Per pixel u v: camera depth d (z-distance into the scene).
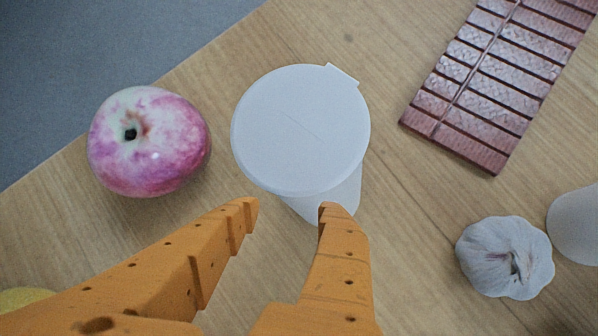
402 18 0.292
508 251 0.197
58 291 0.275
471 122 0.255
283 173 0.130
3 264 0.287
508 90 0.257
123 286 0.072
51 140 1.386
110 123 0.230
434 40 0.283
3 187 1.363
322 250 0.085
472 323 0.229
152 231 0.276
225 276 0.259
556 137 0.251
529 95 0.255
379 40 0.290
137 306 0.066
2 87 1.487
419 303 0.237
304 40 0.300
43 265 0.282
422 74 0.277
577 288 0.226
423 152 0.262
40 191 0.299
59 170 0.302
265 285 0.254
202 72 0.306
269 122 0.136
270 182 0.130
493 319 0.228
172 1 1.473
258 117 0.137
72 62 1.467
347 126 0.131
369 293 0.072
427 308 0.235
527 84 0.256
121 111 0.229
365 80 0.282
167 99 0.235
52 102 1.431
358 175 0.164
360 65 0.286
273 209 0.267
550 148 0.250
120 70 1.423
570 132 0.250
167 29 1.441
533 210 0.241
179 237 0.091
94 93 1.413
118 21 1.487
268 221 0.265
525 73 0.258
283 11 0.310
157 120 0.223
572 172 0.244
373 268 0.246
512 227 0.206
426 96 0.265
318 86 0.136
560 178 0.244
